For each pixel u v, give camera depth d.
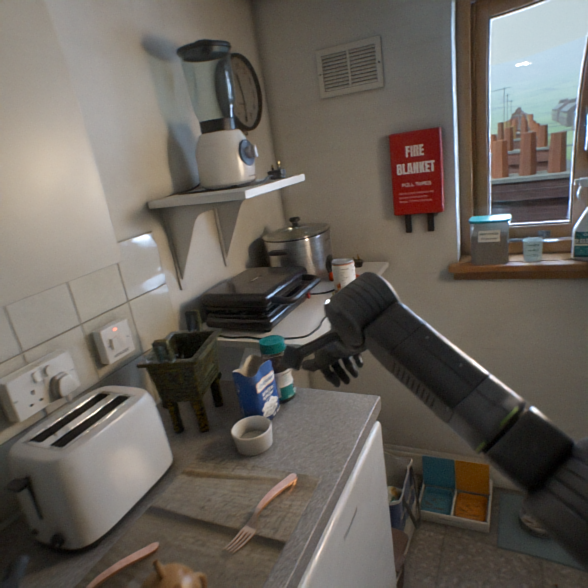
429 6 1.472
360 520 1.007
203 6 1.438
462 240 1.790
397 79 1.586
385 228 1.795
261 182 1.245
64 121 0.671
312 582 0.771
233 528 0.800
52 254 0.657
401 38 1.536
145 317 1.228
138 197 1.206
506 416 0.438
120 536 0.824
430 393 0.478
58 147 0.663
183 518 0.839
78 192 0.694
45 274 0.648
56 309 0.990
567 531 0.369
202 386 1.074
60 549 0.805
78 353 1.041
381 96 1.627
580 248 1.527
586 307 1.604
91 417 0.869
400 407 2.069
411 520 1.842
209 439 1.070
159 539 0.800
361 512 1.013
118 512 0.837
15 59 0.611
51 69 0.653
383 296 0.532
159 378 1.050
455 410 0.458
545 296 1.647
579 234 1.515
